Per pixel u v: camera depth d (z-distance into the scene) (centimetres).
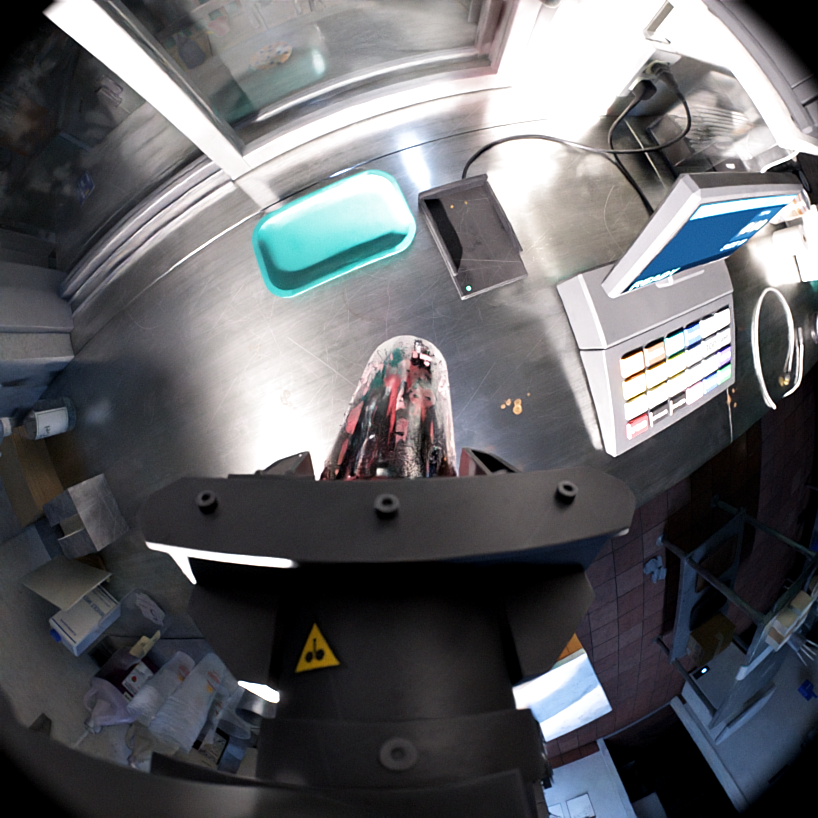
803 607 43.0
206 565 6.7
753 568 145.1
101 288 40.0
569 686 45.9
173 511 5.6
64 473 45.8
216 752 50.8
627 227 36.5
